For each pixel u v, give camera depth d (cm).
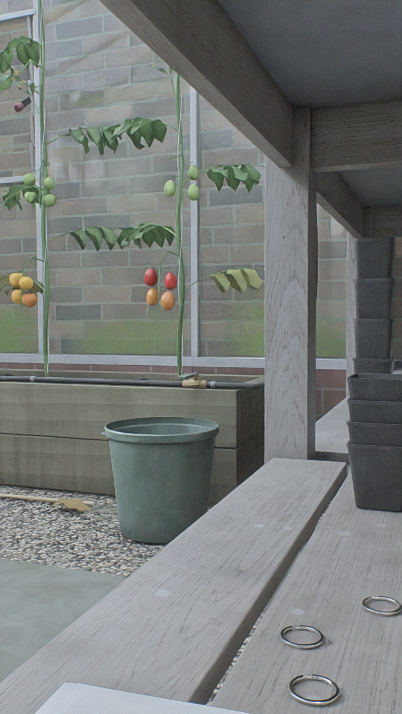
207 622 47.7
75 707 36.4
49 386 184.7
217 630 46.4
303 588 53.6
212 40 65.6
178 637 45.4
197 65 61.7
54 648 44.0
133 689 39.1
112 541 143.7
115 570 127.1
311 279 104.1
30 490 186.8
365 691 38.7
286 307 103.0
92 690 38.1
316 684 39.5
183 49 58.4
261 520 71.8
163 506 139.4
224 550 62.5
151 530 140.4
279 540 65.3
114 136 199.1
